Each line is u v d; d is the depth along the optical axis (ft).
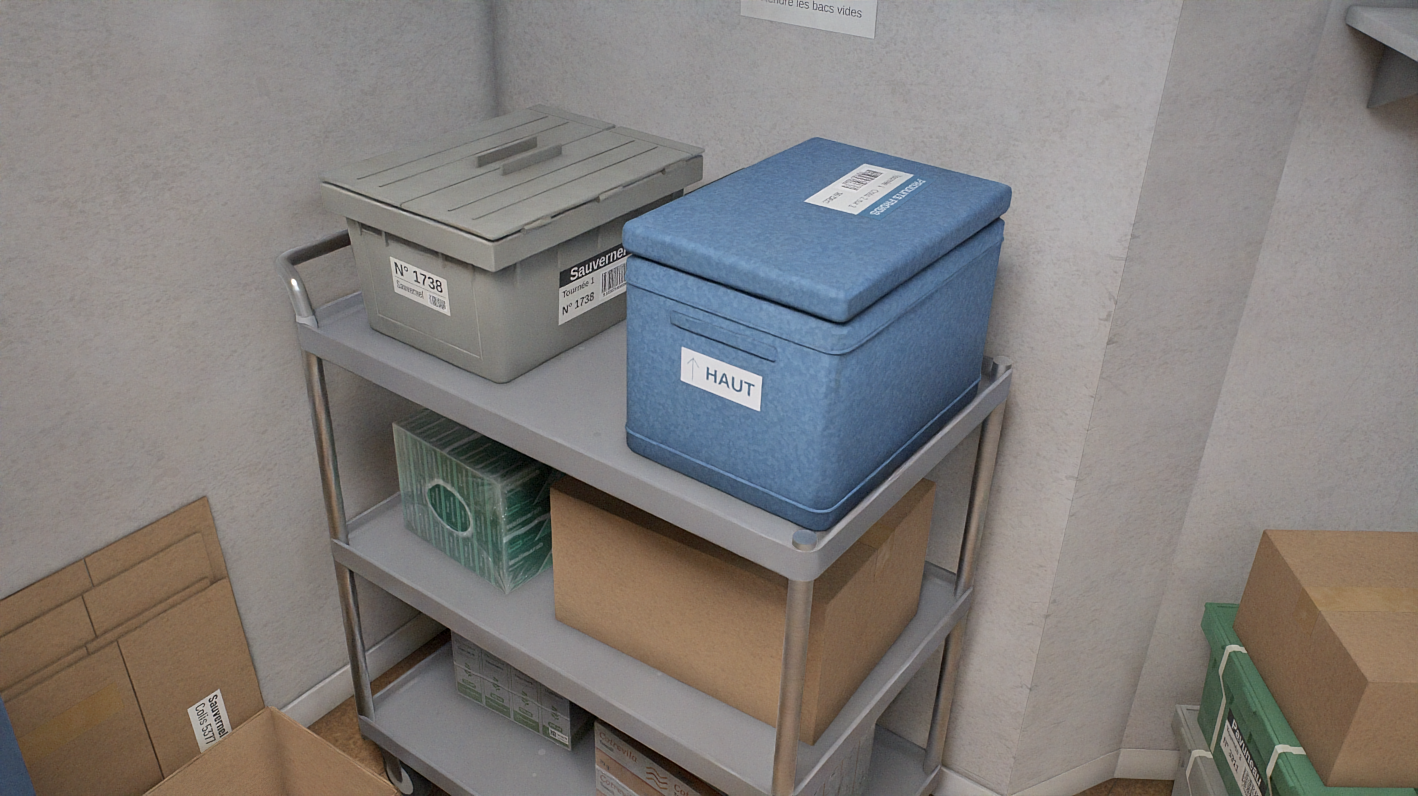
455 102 6.361
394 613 7.277
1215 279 5.146
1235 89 4.656
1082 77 4.640
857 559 4.637
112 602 5.532
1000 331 5.290
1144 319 5.051
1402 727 4.788
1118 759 6.731
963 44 4.875
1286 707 5.275
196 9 5.021
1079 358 5.113
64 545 5.317
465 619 5.249
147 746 5.803
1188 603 6.173
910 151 5.208
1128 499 5.609
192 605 5.829
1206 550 6.003
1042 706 6.110
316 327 5.166
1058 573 5.626
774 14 5.340
